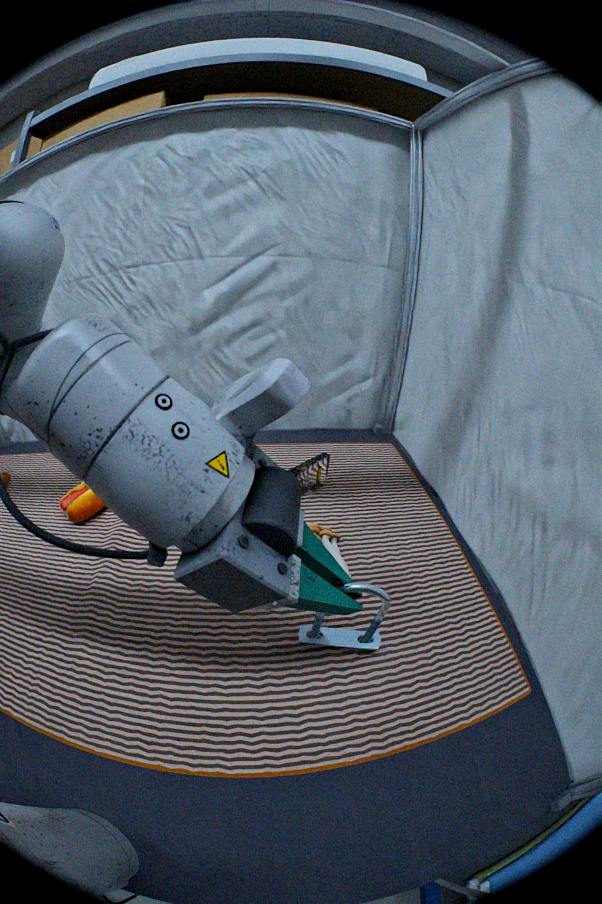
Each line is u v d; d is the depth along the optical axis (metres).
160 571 0.334
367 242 0.447
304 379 0.132
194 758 0.158
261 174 0.355
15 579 0.274
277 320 0.522
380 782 0.141
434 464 0.489
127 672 0.219
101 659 0.222
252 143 0.311
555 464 0.231
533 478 0.264
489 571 0.334
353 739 0.182
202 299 0.487
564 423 0.215
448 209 0.321
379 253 0.456
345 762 0.162
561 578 0.207
